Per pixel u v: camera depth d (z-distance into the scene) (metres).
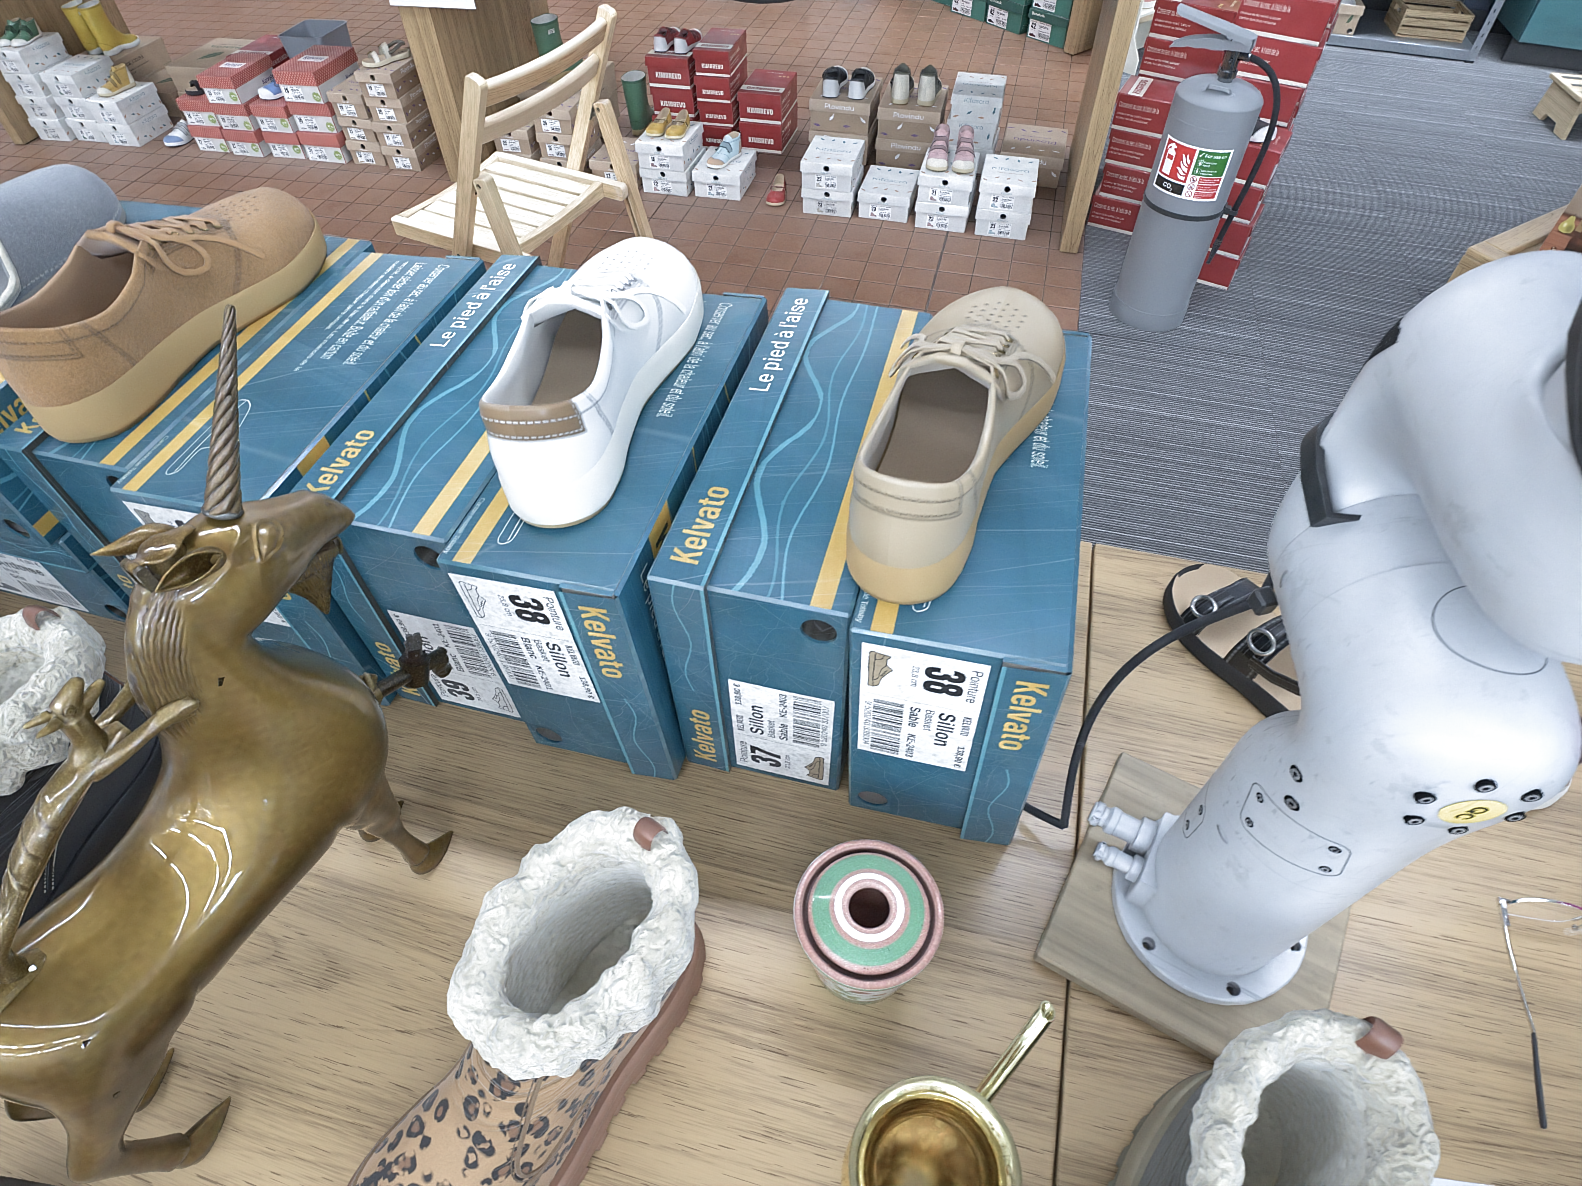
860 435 0.569
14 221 0.628
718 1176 0.488
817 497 0.533
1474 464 0.285
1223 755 0.656
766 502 0.530
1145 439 2.090
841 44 3.826
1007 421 0.512
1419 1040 0.525
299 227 0.681
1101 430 2.112
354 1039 0.535
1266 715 0.673
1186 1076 0.517
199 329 0.625
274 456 0.560
